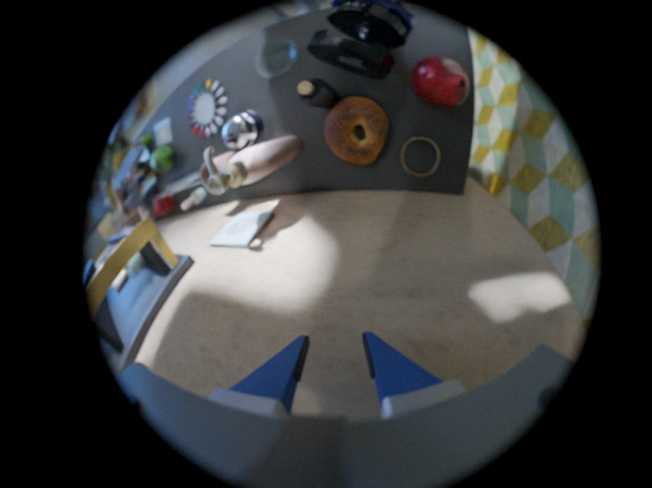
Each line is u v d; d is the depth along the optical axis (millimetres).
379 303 129
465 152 204
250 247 204
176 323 119
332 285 147
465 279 132
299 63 148
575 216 69
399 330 110
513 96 106
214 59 115
